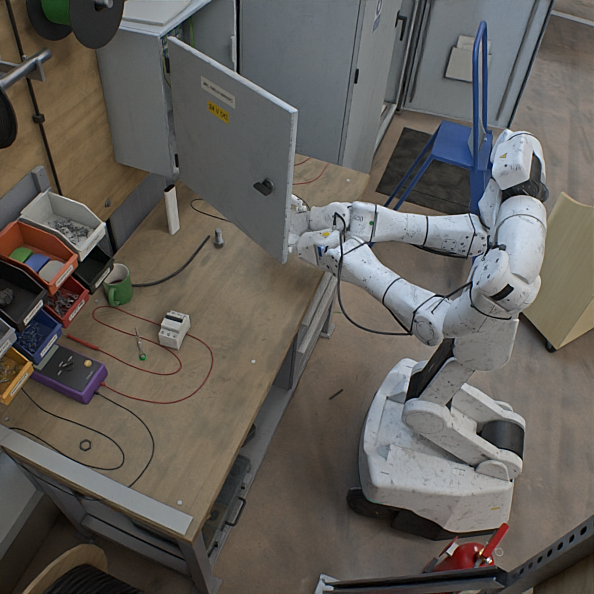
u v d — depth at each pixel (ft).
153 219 5.974
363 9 6.336
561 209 7.543
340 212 4.888
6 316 3.531
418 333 4.273
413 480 6.020
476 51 6.508
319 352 8.568
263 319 5.198
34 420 4.357
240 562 6.469
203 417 4.505
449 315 3.963
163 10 4.259
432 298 4.272
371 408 6.796
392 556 6.618
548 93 14.613
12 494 5.817
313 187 6.488
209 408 4.563
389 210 4.882
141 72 4.313
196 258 5.642
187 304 5.253
